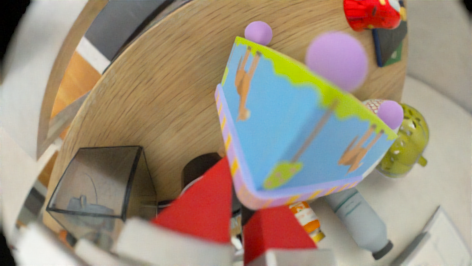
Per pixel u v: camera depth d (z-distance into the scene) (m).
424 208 0.189
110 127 0.098
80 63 0.448
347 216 0.232
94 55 0.404
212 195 0.051
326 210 0.351
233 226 0.207
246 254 0.050
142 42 0.074
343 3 0.092
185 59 0.095
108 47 0.372
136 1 0.312
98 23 0.283
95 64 0.433
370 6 0.072
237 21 0.089
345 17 0.105
